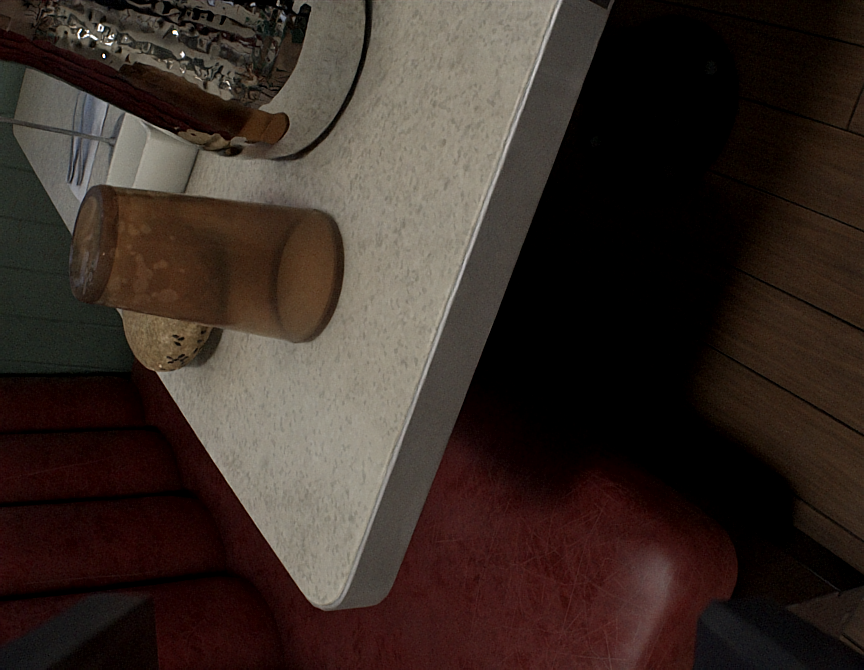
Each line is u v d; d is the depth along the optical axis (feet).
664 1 4.095
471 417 2.698
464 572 2.585
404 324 1.345
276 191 1.726
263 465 1.656
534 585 2.372
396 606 2.826
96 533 3.587
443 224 1.294
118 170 2.222
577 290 4.372
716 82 3.774
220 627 3.284
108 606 0.301
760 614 0.298
